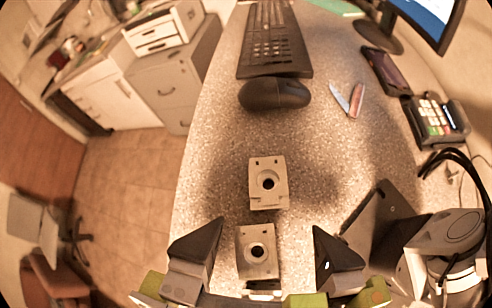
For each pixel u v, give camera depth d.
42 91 0.854
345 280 0.076
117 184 1.296
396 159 0.195
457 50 0.136
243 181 0.219
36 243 0.587
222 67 0.324
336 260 0.090
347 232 0.163
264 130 0.246
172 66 0.750
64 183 1.221
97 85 0.873
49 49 0.776
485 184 0.096
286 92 0.228
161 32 0.682
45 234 0.669
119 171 1.353
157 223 1.105
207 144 0.250
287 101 0.230
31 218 0.604
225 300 0.074
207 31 0.863
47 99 0.879
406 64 0.277
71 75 0.691
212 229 0.125
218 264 0.178
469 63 0.110
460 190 0.134
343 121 0.235
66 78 0.702
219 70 0.321
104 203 1.231
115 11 0.865
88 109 1.127
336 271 0.083
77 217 1.201
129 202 1.205
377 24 0.355
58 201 1.097
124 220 1.141
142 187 1.248
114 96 0.998
